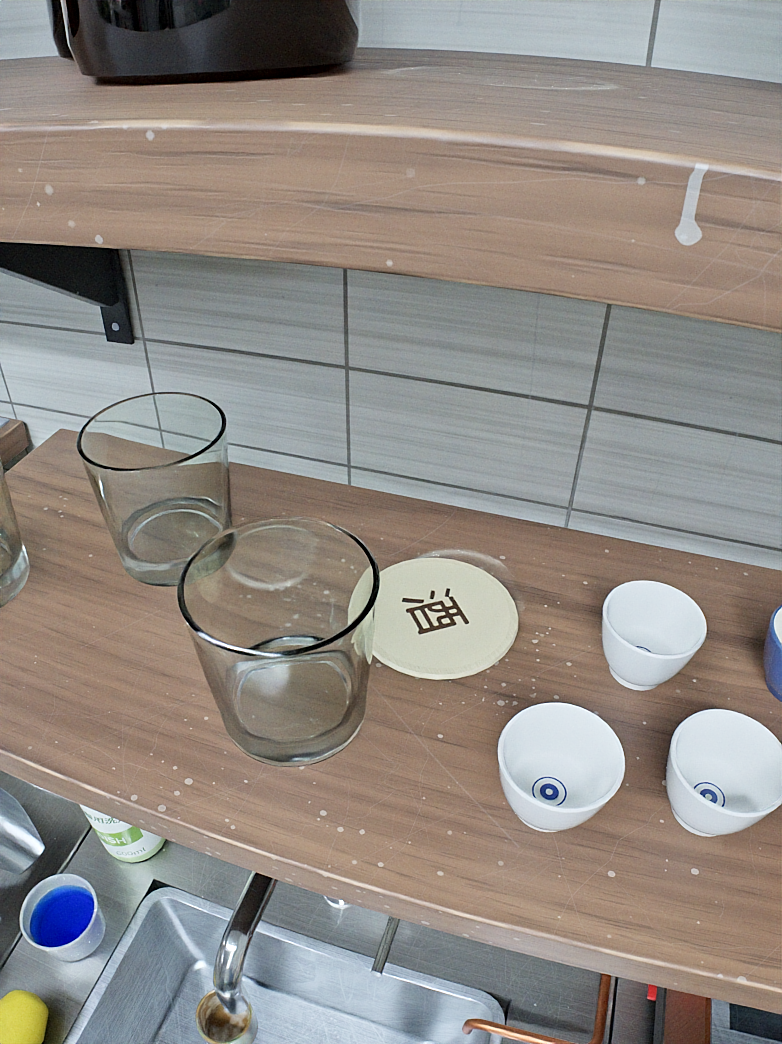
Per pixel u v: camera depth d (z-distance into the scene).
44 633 0.371
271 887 0.438
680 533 0.437
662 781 0.305
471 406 0.430
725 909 0.256
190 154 0.115
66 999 0.612
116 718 0.329
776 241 0.095
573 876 0.270
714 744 0.297
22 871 0.707
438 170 0.105
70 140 0.119
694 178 0.094
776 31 0.270
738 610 0.393
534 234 0.106
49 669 0.351
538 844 0.282
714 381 0.374
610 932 0.251
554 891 0.266
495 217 0.106
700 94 0.183
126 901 0.698
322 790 0.303
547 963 0.657
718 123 0.128
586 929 0.253
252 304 0.434
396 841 0.284
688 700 0.342
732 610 0.393
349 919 0.695
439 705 0.341
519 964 0.657
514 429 0.430
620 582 0.412
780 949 0.242
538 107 0.129
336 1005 0.784
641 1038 0.595
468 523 0.454
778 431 0.378
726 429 0.387
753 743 0.286
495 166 0.102
